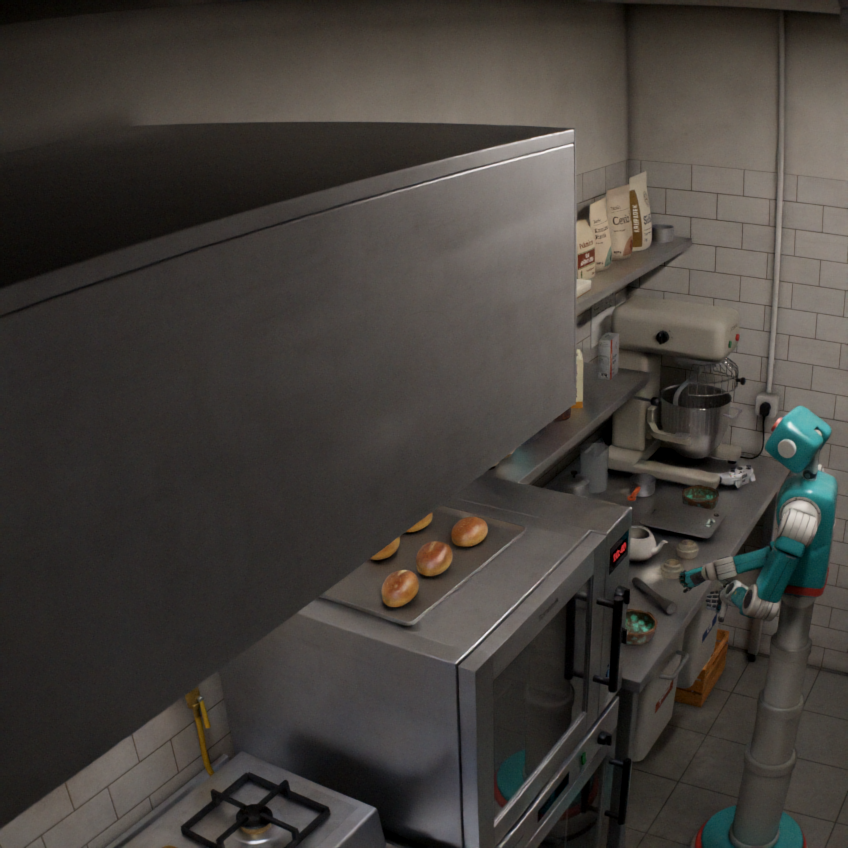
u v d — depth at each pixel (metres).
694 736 3.755
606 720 2.602
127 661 0.819
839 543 3.875
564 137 1.340
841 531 3.854
